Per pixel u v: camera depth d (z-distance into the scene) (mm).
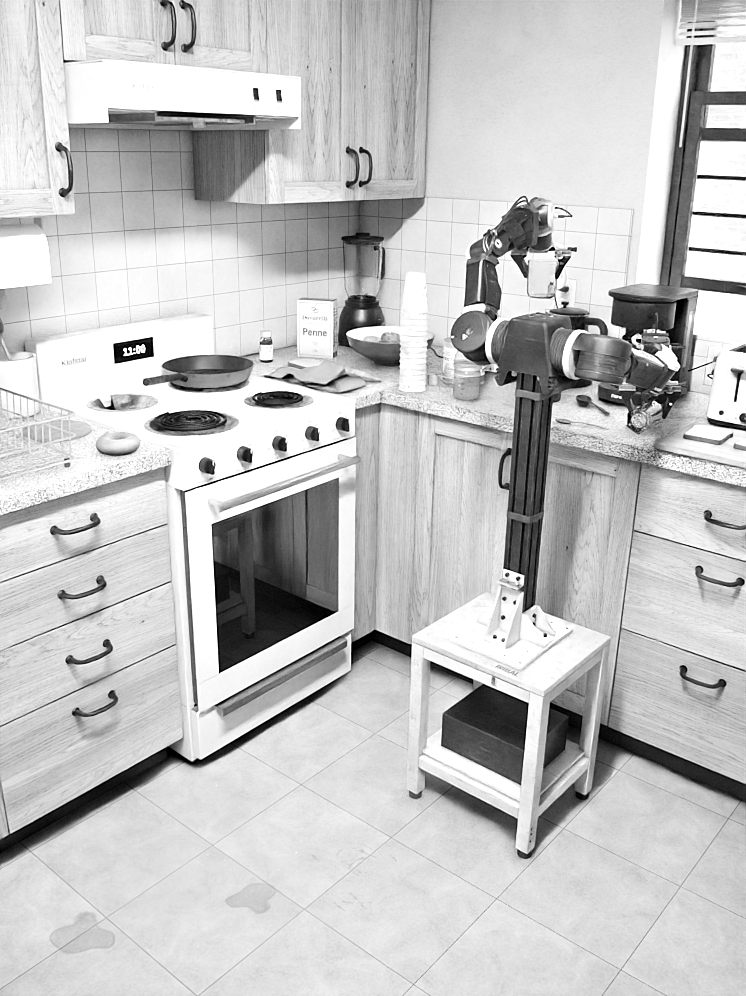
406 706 2757
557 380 1926
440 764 2279
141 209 2639
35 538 1927
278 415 2382
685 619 2255
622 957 1887
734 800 2363
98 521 1996
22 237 2097
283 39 2483
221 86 2192
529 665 2085
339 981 1825
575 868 2131
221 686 2395
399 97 2898
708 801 2359
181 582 2259
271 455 2343
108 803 2319
